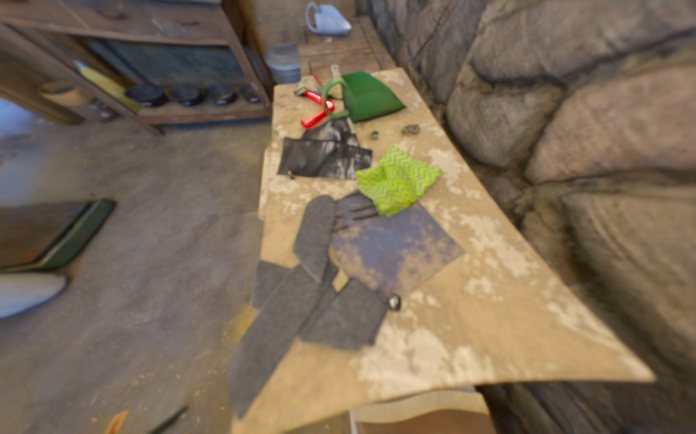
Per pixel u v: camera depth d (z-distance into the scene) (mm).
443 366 268
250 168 1687
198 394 930
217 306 1102
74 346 1078
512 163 457
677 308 302
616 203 318
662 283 304
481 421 478
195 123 2062
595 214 336
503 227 370
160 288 1180
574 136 342
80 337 1094
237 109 1835
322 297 312
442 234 366
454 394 509
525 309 300
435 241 360
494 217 382
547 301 305
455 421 475
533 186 426
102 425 929
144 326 1087
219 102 1826
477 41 522
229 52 1832
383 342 283
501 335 284
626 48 305
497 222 376
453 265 336
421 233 370
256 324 299
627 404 404
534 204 430
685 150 272
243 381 268
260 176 1629
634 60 306
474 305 303
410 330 289
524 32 404
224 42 1411
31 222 1335
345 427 765
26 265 1213
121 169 1719
